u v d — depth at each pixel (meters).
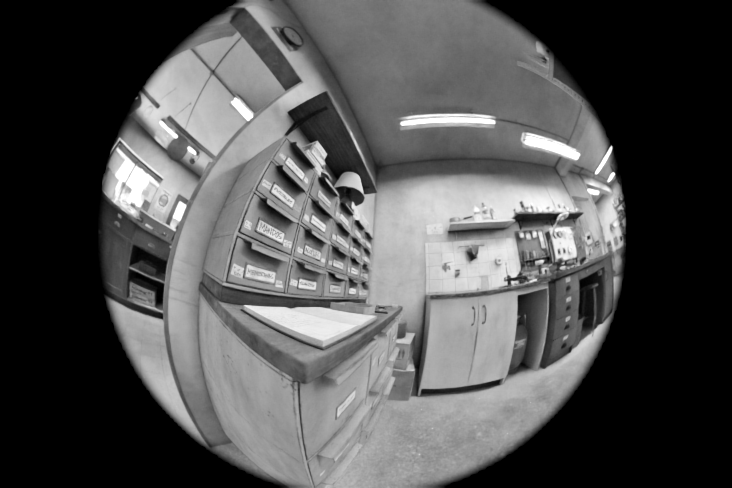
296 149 0.399
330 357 0.130
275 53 0.360
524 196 1.318
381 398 0.436
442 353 0.758
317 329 0.183
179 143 0.786
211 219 0.321
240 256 0.244
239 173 0.412
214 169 0.311
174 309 0.153
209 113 1.007
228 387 0.105
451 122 1.201
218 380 0.117
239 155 0.397
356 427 0.139
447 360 0.719
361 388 0.243
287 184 0.380
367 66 0.922
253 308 0.205
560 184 0.955
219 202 0.347
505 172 1.555
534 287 0.626
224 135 1.535
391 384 0.561
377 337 0.381
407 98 1.254
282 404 0.082
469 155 1.820
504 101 0.775
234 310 0.179
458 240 1.555
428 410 0.459
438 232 1.681
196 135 1.253
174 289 0.171
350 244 0.759
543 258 0.950
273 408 0.079
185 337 0.152
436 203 1.827
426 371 0.735
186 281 0.218
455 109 1.213
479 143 1.551
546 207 1.000
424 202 1.895
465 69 0.664
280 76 0.552
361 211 1.630
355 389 0.211
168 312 0.129
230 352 0.134
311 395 0.107
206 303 0.212
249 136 0.420
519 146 1.236
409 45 0.604
